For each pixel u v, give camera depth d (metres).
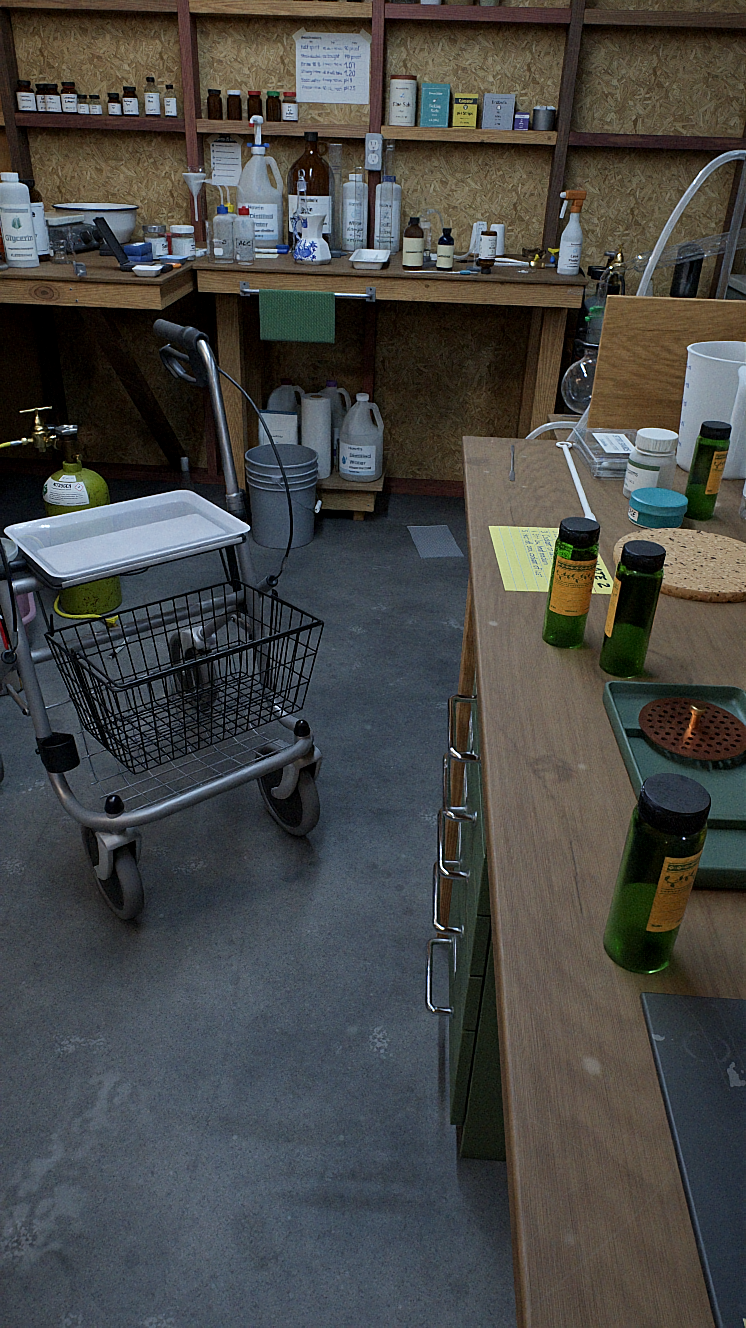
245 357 3.214
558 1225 0.332
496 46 2.848
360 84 2.924
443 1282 1.110
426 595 2.764
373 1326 1.067
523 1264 0.321
